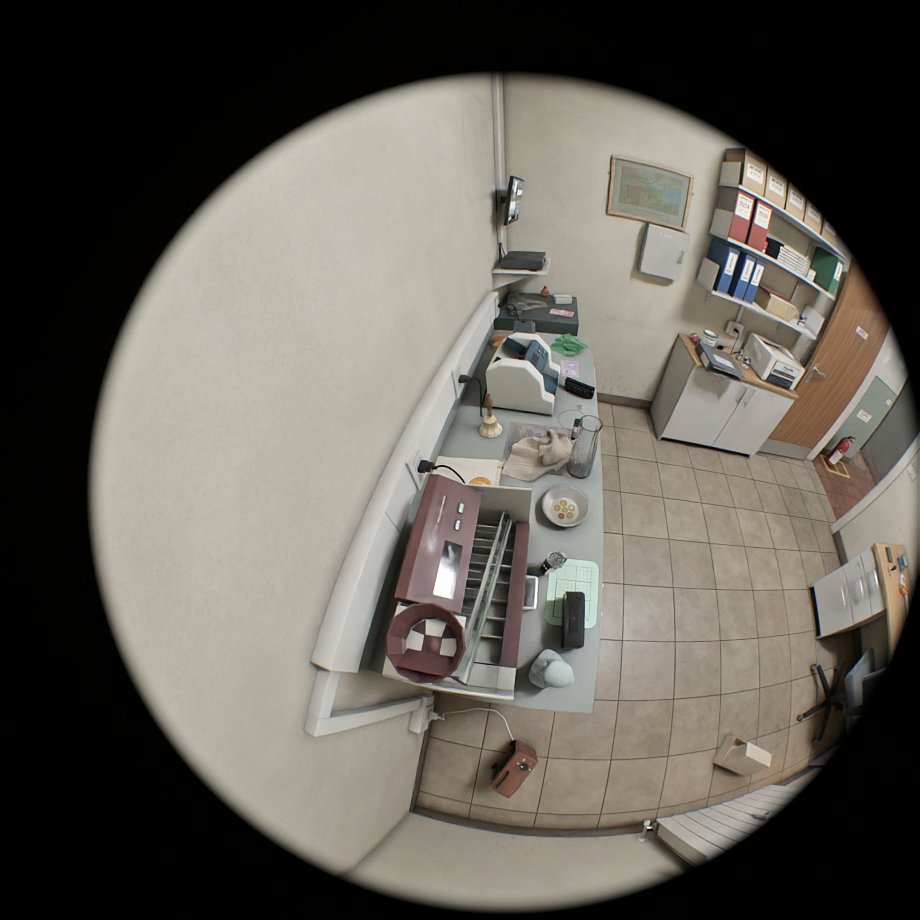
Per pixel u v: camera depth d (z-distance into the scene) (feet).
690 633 4.564
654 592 5.093
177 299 0.408
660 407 7.216
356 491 1.824
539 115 2.418
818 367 4.308
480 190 2.792
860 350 3.259
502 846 2.157
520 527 2.446
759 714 3.358
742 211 2.556
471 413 3.607
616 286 5.415
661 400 7.153
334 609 1.542
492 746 3.682
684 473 6.712
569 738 3.717
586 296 5.787
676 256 4.261
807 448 6.503
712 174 2.534
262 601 1.037
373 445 1.963
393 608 2.272
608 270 5.145
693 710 3.725
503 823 2.827
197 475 0.690
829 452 6.806
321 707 1.279
